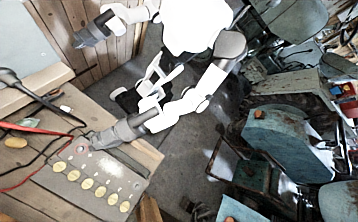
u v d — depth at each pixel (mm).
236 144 1935
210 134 1942
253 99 1826
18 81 224
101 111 659
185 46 502
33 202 467
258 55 1956
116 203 447
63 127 568
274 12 1375
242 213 792
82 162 435
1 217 390
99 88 1384
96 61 1128
